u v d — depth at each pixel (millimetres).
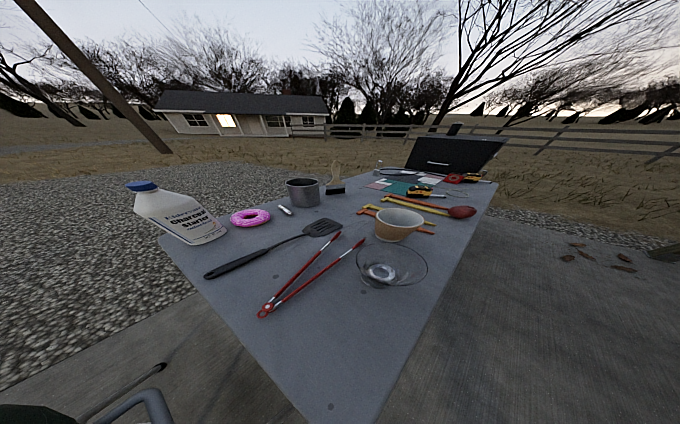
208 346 674
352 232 461
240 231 456
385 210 415
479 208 602
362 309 274
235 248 397
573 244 1280
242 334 240
